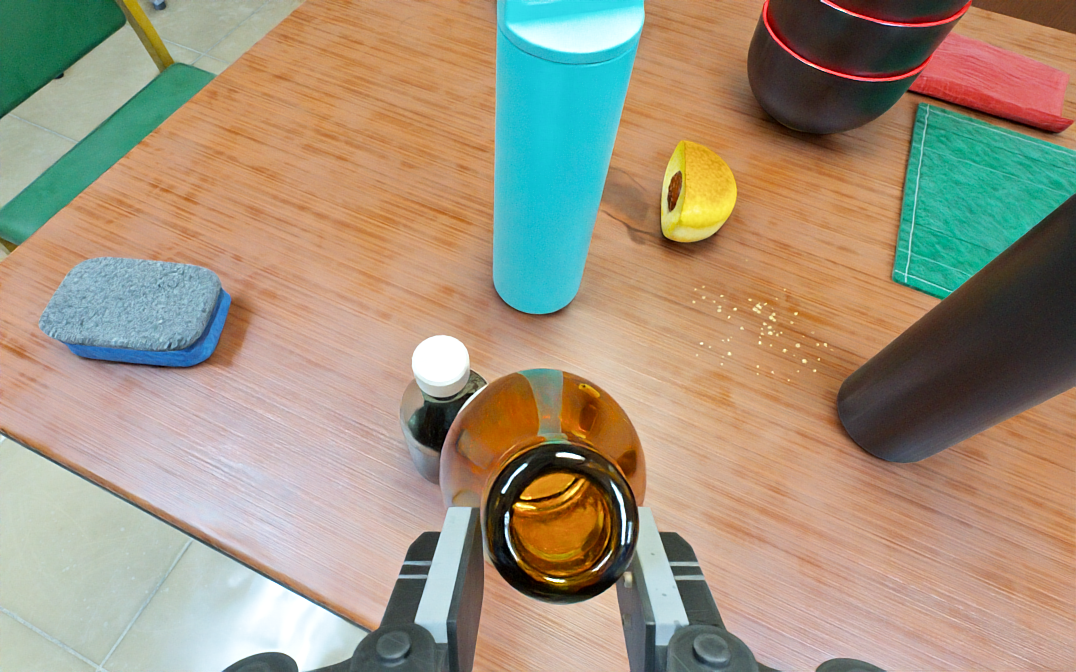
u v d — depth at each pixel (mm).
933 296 486
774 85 527
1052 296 263
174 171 517
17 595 996
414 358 284
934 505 396
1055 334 270
